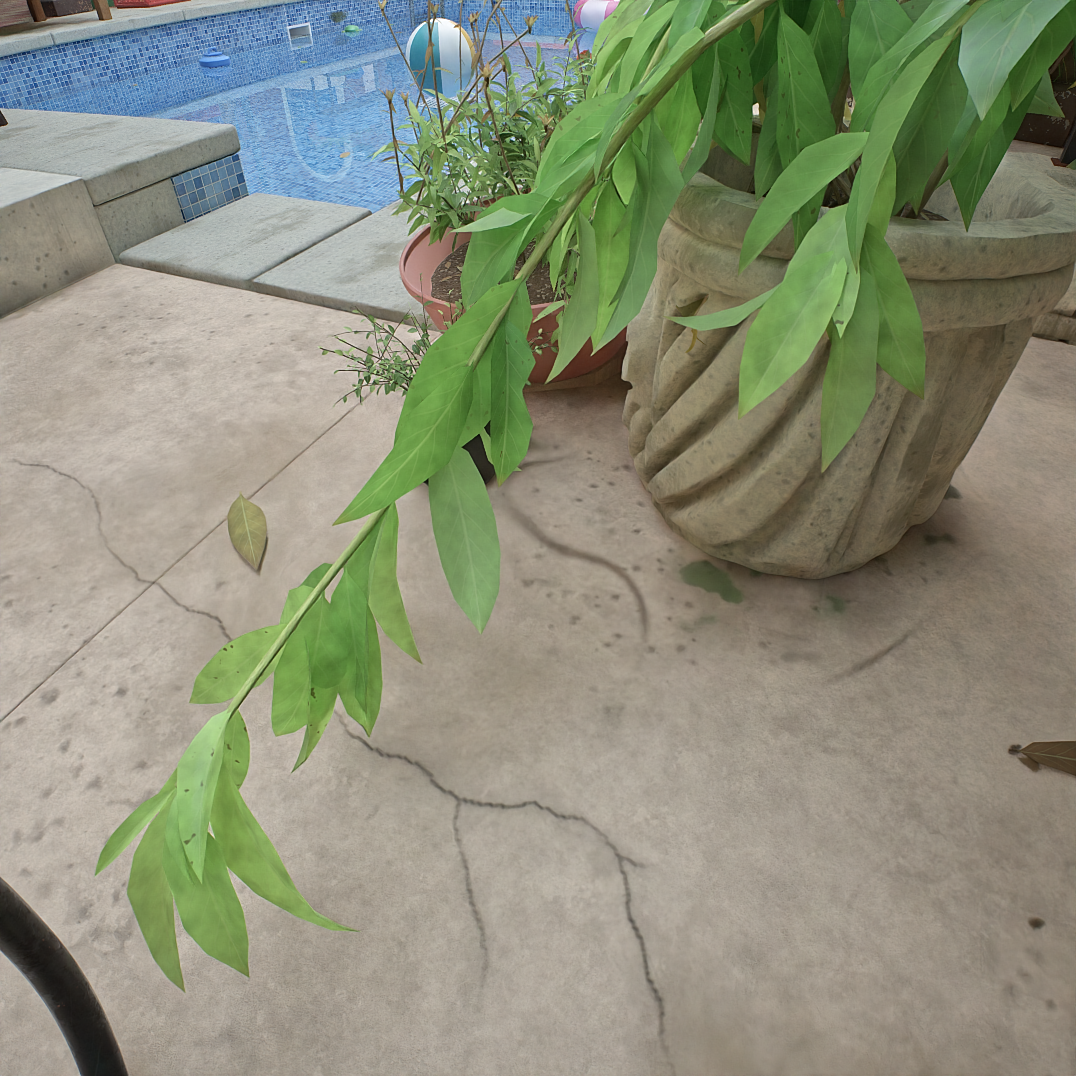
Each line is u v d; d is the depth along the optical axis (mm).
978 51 277
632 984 438
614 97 451
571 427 901
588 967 445
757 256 505
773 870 491
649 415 724
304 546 738
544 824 518
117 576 704
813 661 628
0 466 843
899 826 513
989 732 571
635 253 423
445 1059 407
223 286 1234
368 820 519
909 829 511
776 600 682
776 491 616
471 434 450
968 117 373
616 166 486
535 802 530
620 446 870
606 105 415
